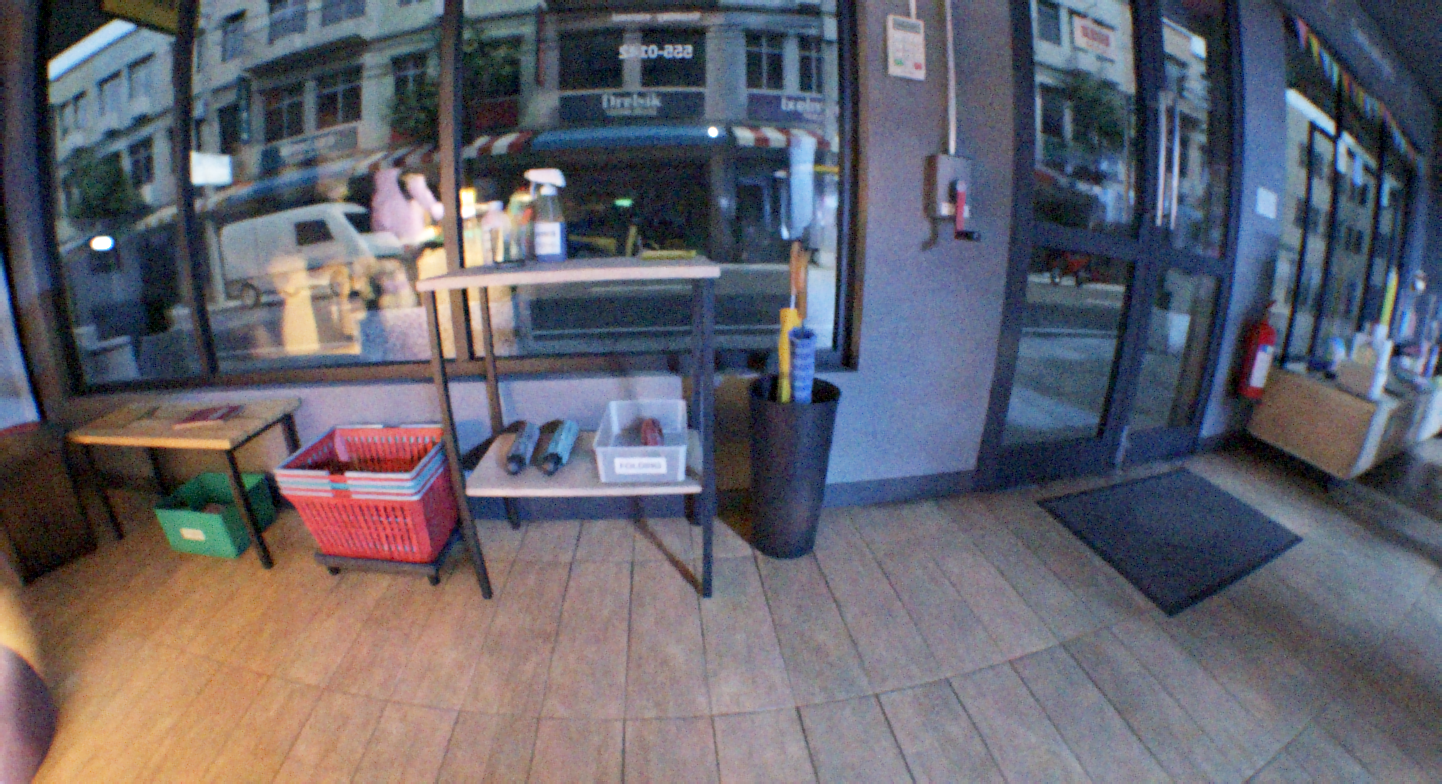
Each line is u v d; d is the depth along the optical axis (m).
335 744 0.657
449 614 1.057
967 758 0.680
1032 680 0.818
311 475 0.992
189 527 1.044
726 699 0.871
